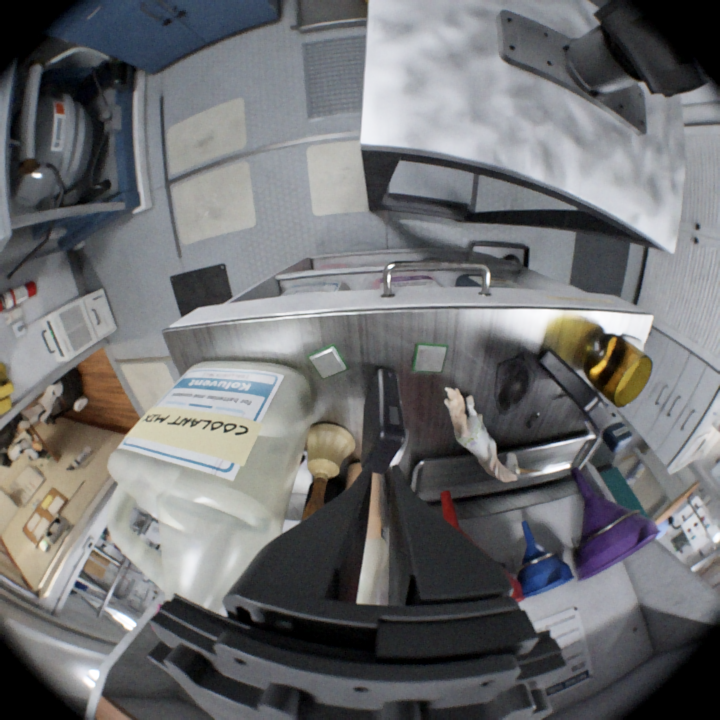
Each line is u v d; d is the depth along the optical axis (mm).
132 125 672
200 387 249
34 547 608
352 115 787
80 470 1448
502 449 362
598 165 134
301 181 955
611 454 1804
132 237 1067
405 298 296
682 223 501
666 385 770
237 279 1199
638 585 134
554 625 163
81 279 1169
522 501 374
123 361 1538
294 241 1096
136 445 168
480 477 396
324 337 282
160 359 1491
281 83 700
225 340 292
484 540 329
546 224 409
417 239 1060
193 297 1253
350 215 1026
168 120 741
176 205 992
